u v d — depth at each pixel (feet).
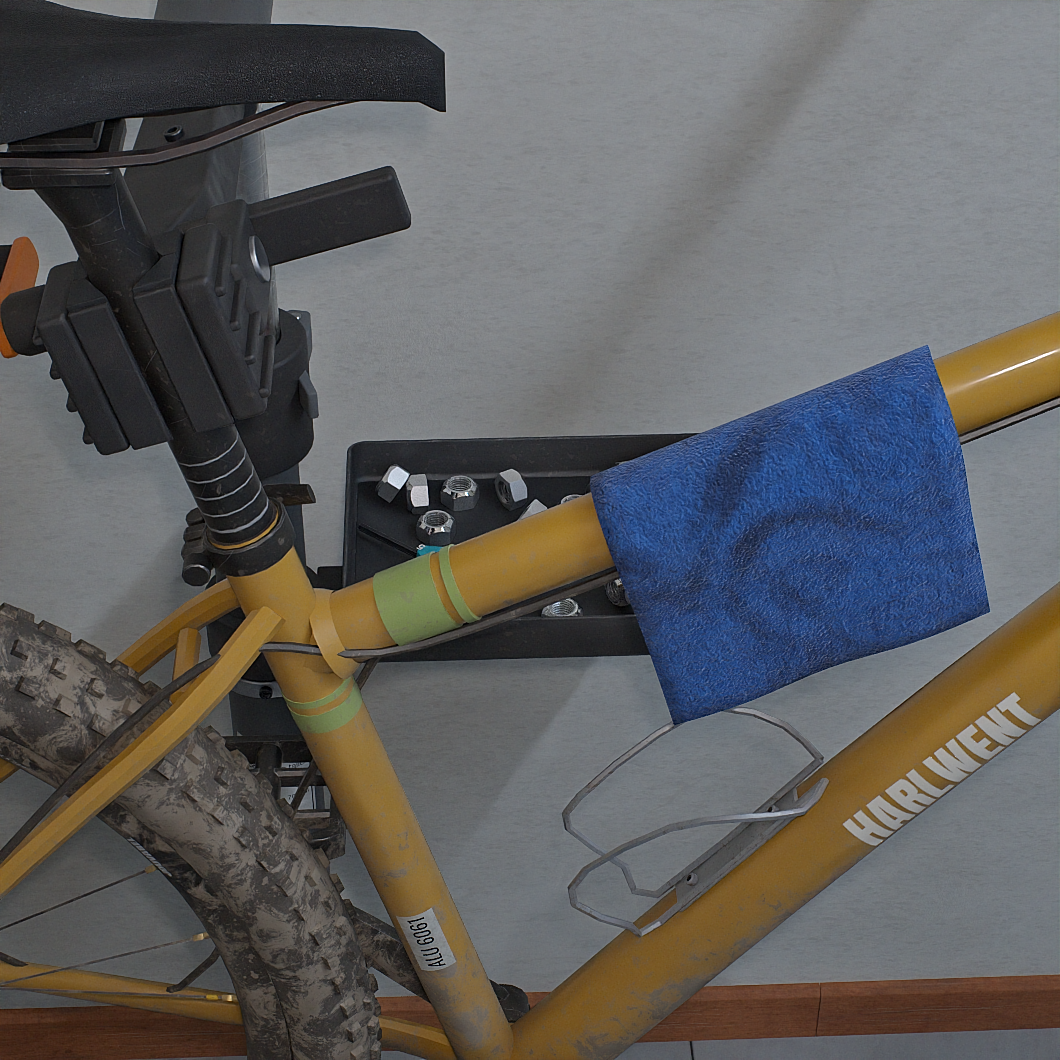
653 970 3.914
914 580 3.349
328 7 4.914
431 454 5.039
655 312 5.442
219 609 3.561
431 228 5.270
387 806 3.670
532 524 3.370
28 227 5.219
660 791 6.452
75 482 5.679
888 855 6.660
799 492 3.240
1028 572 6.005
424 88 2.879
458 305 5.405
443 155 5.152
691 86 5.072
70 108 2.780
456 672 6.134
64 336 3.039
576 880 3.727
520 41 4.985
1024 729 3.587
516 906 6.724
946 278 5.419
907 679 6.225
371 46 2.852
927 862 6.686
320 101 2.881
